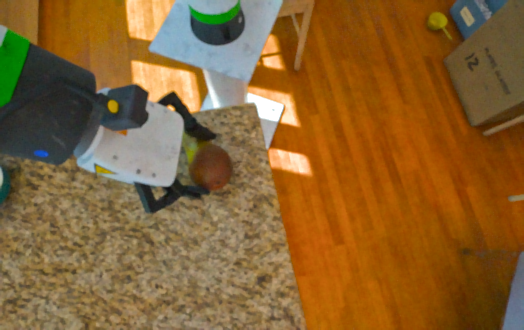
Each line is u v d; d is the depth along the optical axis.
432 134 1.430
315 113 1.438
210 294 0.374
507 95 1.221
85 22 1.537
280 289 0.378
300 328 0.367
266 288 0.378
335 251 1.263
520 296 0.914
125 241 0.388
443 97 1.490
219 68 0.674
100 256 0.381
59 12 1.550
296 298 0.377
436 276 1.248
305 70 1.502
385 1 1.647
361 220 1.303
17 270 0.372
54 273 0.373
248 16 0.717
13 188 0.401
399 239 1.286
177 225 0.396
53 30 1.518
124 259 0.381
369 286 1.228
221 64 0.677
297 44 1.544
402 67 1.530
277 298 0.375
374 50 1.552
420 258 1.267
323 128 1.417
